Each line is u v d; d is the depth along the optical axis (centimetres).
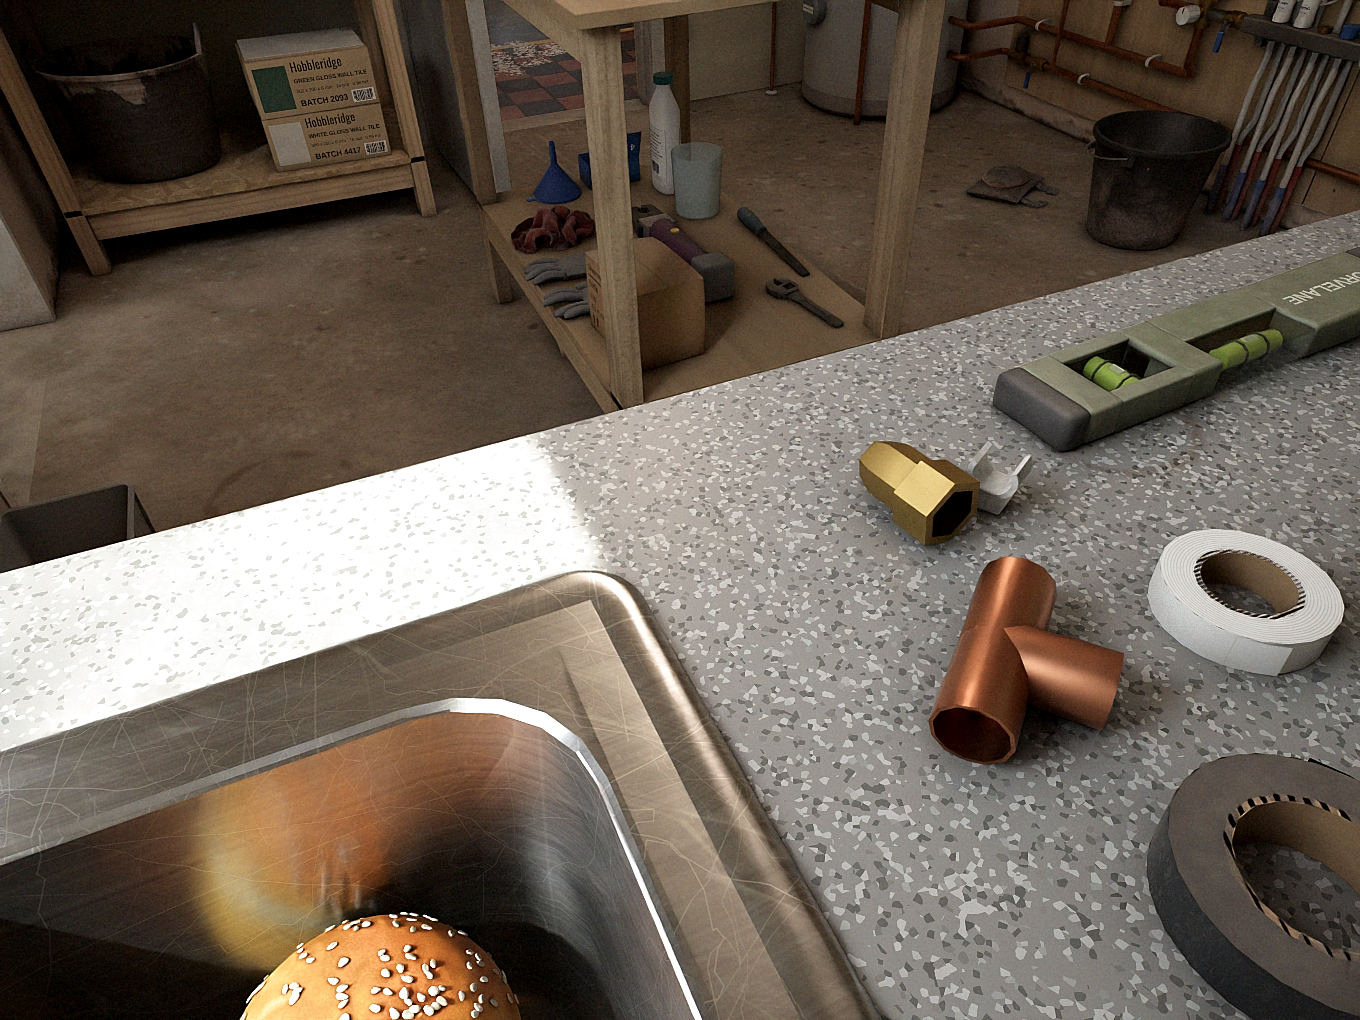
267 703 29.7
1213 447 38.7
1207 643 30.1
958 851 25.5
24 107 229.8
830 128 330.1
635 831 26.0
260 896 30.9
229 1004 33.0
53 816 27.0
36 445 197.9
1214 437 39.2
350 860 31.7
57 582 34.6
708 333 175.0
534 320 232.9
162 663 31.5
